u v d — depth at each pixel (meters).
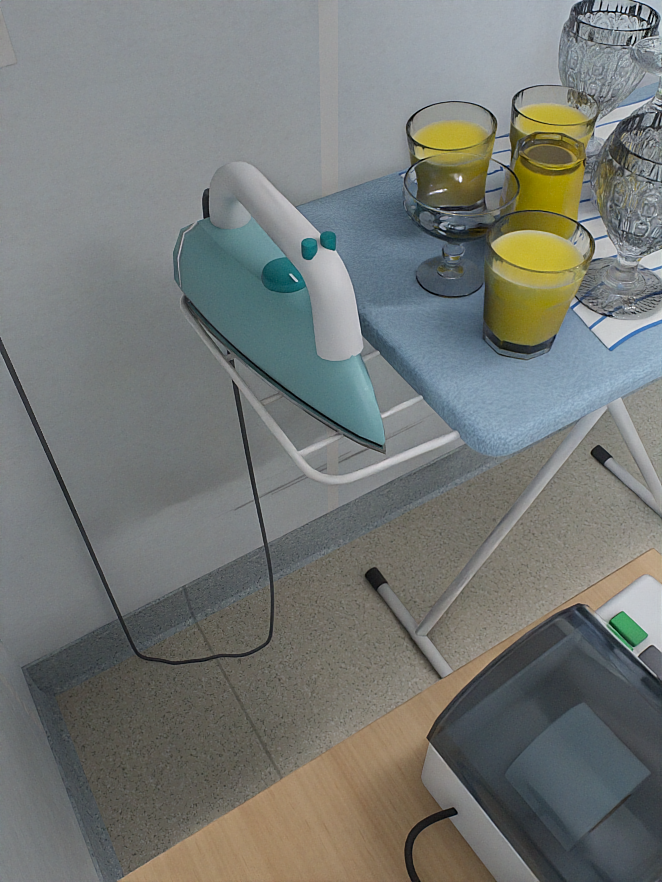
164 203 0.865
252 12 0.776
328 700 1.369
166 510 1.231
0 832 0.700
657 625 0.503
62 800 1.099
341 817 0.499
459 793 0.451
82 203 0.814
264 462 1.285
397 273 0.741
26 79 0.706
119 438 1.070
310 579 1.530
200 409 1.118
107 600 1.307
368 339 0.708
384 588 1.487
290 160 0.917
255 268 0.654
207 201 0.744
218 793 1.269
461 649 1.430
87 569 1.223
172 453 1.149
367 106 0.924
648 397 1.843
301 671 1.405
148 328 0.970
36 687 1.348
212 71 0.794
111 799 1.265
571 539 1.584
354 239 0.778
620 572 0.615
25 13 0.671
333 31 0.835
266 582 1.524
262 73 0.825
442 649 1.430
